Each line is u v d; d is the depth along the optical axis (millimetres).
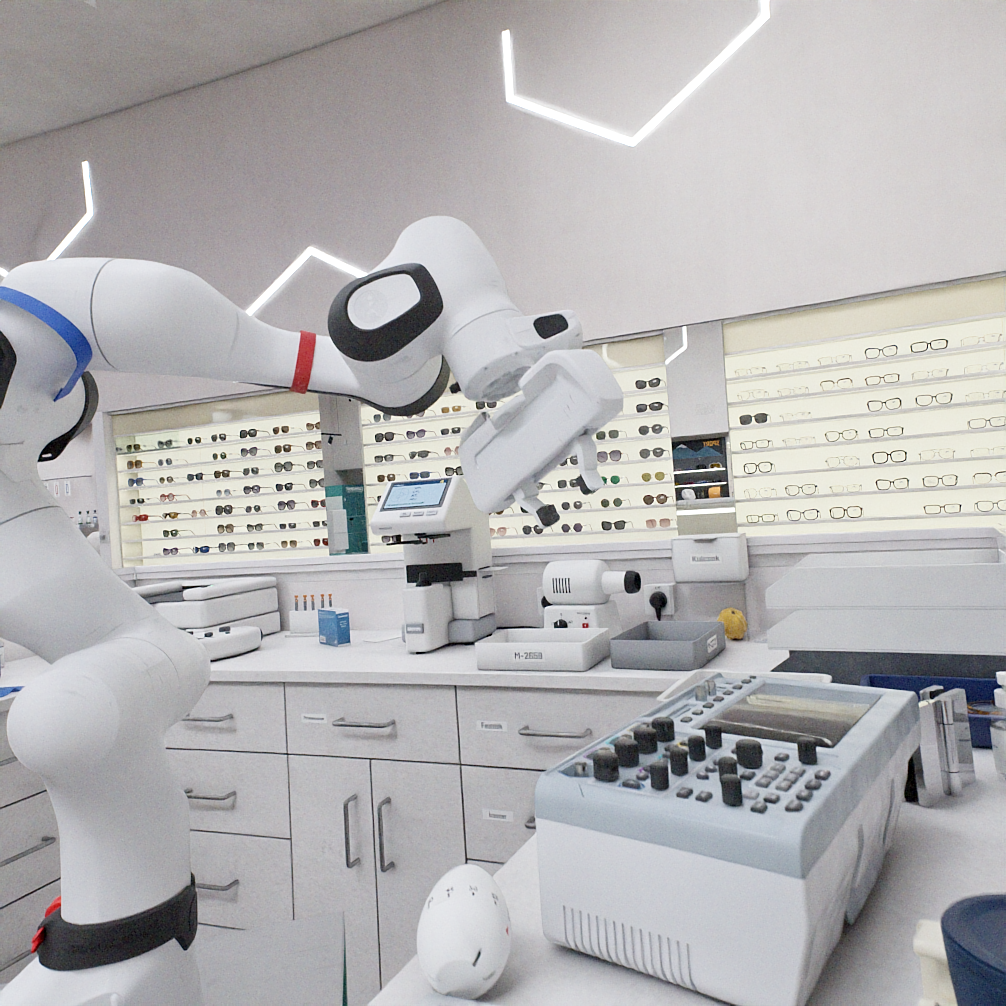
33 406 845
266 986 943
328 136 5125
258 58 5238
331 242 5129
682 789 596
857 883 653
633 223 4341
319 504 5445
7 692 1879
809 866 535
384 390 859
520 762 1646
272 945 1026
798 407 4209
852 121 3917
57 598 837
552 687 1600
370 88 4995
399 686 1760
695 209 4209
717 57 4156
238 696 1939
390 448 5215
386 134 4955
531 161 4575
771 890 536
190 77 5422
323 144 5141
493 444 820
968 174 3732
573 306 4481
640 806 591
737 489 4335
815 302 3980
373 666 1825
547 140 4535
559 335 789
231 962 1000
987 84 3708
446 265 806
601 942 608
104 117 5871
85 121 5941
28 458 885
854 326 3950
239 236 5422
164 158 5665
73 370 860
